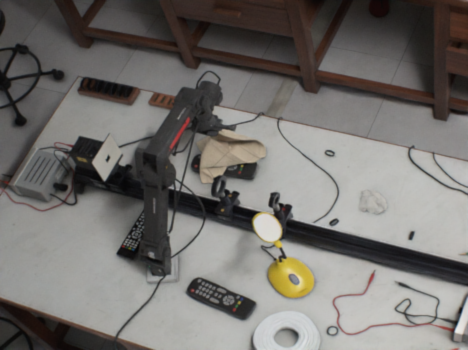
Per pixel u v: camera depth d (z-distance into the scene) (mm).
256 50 4115
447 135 3691
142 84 4114
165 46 4040
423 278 2425
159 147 2295
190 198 2595
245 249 2567
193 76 4090
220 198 2499
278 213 2449
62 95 4160
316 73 3801
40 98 4174
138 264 2597
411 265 2397
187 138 2818
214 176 2682
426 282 2417
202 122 2500
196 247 2597
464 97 3783
